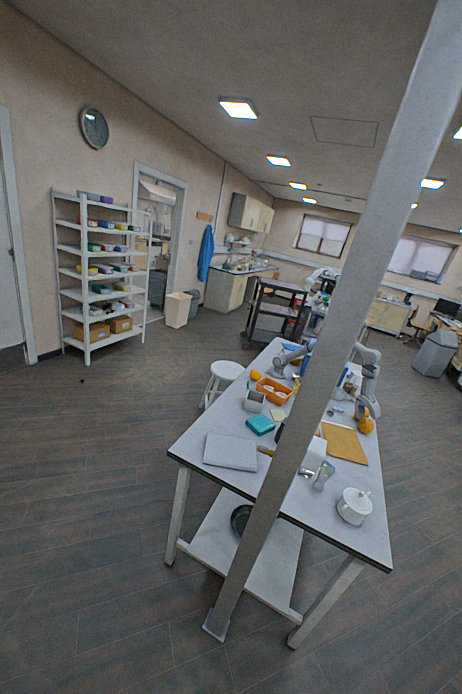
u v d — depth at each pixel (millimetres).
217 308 5525
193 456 975
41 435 1907
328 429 1277
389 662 1171
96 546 1360
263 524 781
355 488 906
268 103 2231
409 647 1233
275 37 1459
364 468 1095
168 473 1853
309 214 7336
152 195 6757
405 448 2656
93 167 2513
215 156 4229
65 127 2170
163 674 1011
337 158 3180
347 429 1316
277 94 2056
